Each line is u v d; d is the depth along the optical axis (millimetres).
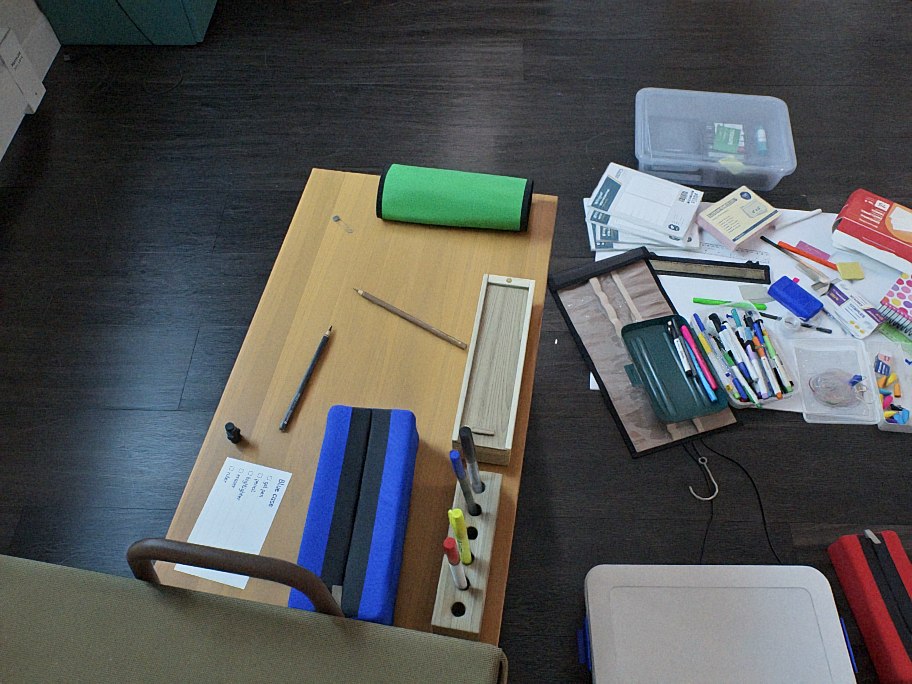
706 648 986
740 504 1233
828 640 988
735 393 1306
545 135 1744
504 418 777
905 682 1029
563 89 1837
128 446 1311
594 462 1279
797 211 1590
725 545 1195
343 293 922
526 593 1158
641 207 1557
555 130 1753
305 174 1685
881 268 1499
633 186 1592
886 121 1752
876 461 1272
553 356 1401
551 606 1146
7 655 437
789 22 1976
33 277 1529
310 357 870
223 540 749
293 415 827
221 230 1593
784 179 1651
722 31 1958
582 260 1530
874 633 1079
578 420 1325
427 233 975
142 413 1347
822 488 1246
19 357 1420
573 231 1575
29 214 1629
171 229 1597
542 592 1158
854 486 1247
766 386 1328
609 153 1706
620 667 975
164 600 457
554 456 1286
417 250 959
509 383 801
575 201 1624
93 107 1828
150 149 1740
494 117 1783
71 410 1353
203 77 1886
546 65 1891
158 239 1582
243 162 1710
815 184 1641
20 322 1466
